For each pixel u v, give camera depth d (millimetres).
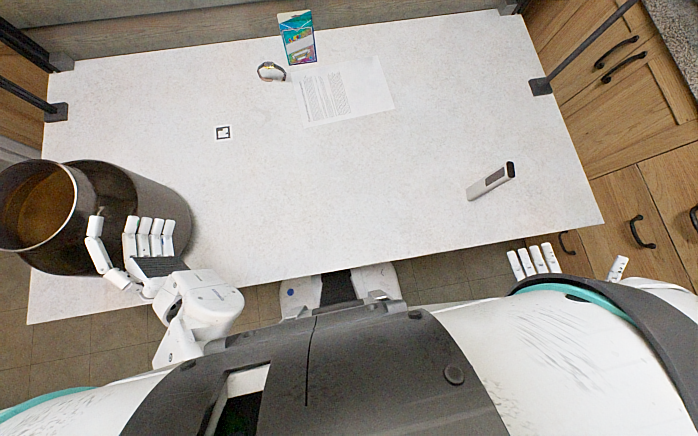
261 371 94
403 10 796
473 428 64
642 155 785
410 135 737
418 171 713
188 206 680
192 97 752
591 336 82
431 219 683
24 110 1132
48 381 1251
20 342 1287
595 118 905
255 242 662
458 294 1374
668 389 68
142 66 773
